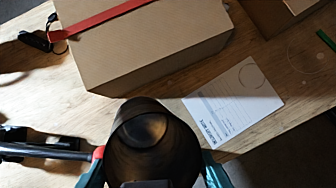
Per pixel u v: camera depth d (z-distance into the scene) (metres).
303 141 1.345
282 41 0.607
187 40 0.440
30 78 0.629
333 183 1.313
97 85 0.439
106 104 0.612
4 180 0.603
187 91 0.605
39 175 0.600
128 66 0.440
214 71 0.607
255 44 0.610
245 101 0.595
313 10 0.561
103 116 0.608
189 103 0.601
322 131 1.346
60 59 0.631
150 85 0.611
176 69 0.586
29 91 0.625
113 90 0.525
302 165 1.331
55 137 0.609
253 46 0.610
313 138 1.344
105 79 0.439
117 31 0.448
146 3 0.452
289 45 0.605
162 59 0.446
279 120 0.586
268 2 0.507
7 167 0.606
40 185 0.597
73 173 0.596
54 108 0.617
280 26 0.517
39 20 0.646
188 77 0.609
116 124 0.266
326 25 0.606
